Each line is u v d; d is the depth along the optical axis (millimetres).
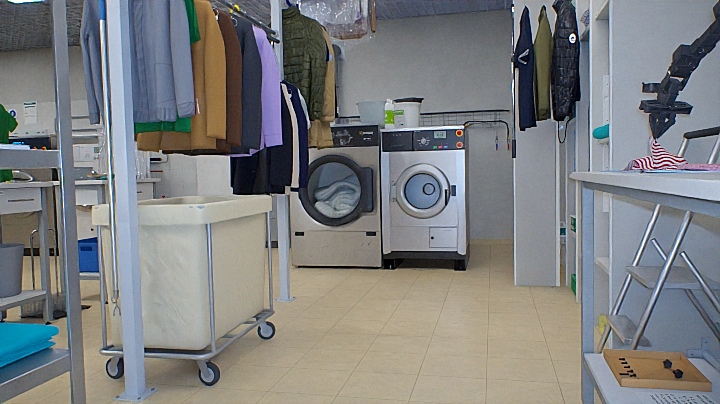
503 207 6900
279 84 3348
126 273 2388
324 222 5436
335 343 3114
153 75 2446
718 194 772
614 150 2716
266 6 6447
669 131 2658
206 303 2528
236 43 2879
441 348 2984
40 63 8226
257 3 6297
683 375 1915
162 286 2513
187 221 2428
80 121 8136
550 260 4445
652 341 2730
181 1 2360
